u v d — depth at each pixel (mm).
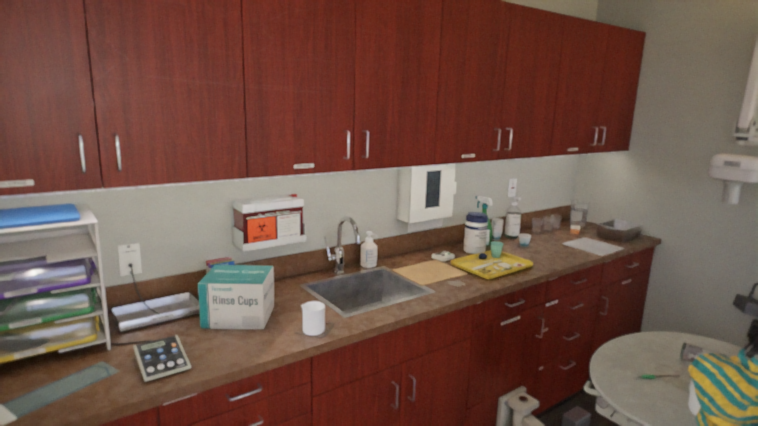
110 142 1296
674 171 2766
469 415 2116
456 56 1971
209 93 1422
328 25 1606
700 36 2590
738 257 2558
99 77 1252
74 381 1282
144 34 1293
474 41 2014
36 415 1146
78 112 1240
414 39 1828
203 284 1559
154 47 1313
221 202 1844
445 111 1995
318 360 1560
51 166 1229
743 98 2270
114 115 1289
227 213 1867
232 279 1600
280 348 1482
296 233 1936
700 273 2714
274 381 1475
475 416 2144
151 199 1693
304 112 1617
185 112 1393
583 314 2545
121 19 1255
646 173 2893
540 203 3084
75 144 1250
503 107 2203
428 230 2515
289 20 1523
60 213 1381
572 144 2590
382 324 1661
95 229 1355
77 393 1233
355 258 2265
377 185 2275
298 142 1626
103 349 1446
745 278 2542
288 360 1454
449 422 2040
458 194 2616
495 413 2235
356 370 1667
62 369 1336
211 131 1448
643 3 2805
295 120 1603
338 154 1729
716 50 2538
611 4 2954
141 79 1310
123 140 1313
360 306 2172
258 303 1579
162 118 1360
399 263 2287
